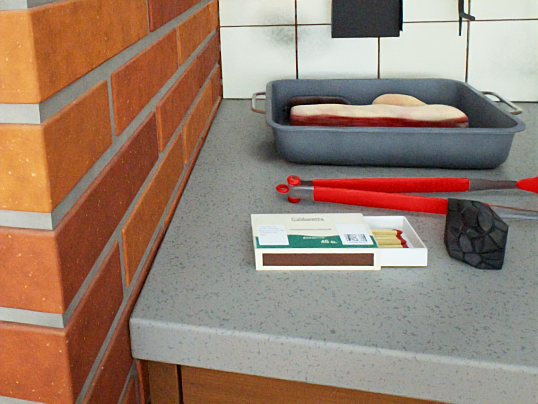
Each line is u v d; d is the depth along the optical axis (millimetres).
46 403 316
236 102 972
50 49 291
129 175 425
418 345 366
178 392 460
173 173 589
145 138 474
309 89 871
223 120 874
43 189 287
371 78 921
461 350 359
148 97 492
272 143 759
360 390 374
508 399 347
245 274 458
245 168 678
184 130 653
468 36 875
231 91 989
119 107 408
